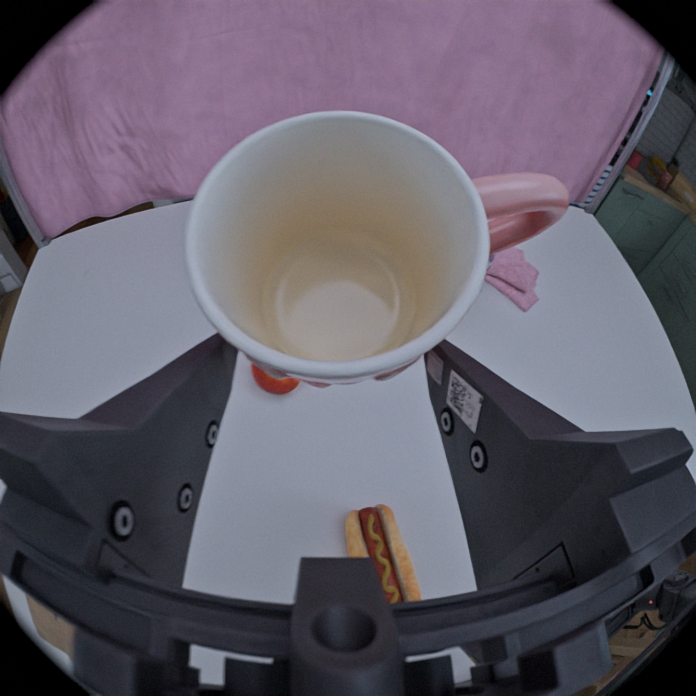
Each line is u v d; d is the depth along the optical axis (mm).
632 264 1610
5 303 1241
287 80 438
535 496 54
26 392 359
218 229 80
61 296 454
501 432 67
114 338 434
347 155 89
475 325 523
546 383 488
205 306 64
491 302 552
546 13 288
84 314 445
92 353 416
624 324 592
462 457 83
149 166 513
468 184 70
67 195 475
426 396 454
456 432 87
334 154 89
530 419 63
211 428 85
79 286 469
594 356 531
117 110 374
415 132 72
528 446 57
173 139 471
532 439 56
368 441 415
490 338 514
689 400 522
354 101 490
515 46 376
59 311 439
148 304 470
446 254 92
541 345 523
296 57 398
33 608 171
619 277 676
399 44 397
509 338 520
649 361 553
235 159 71
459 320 65
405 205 102
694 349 1304
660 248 1482
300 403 428
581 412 469
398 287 134
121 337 436
